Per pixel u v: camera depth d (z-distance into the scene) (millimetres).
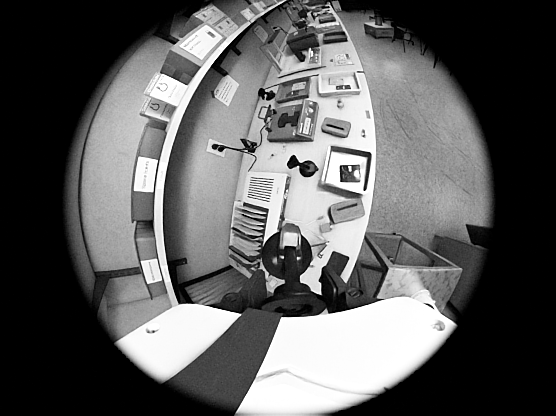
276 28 451
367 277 783
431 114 484
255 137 647
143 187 162
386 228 926
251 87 593
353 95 366
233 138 618
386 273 287
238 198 690
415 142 711
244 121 647
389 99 799
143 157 148
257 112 657
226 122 546
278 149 562
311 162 468
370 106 333
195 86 174
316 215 462
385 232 929
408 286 221
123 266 191
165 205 378
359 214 357
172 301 202
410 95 602
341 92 377
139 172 147
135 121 182
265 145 605
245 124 661
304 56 440
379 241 955
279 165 556
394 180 892
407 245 774
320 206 455
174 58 102
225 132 562
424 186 690
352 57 320
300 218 495
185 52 105
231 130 590
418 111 599
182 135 376
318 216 458
